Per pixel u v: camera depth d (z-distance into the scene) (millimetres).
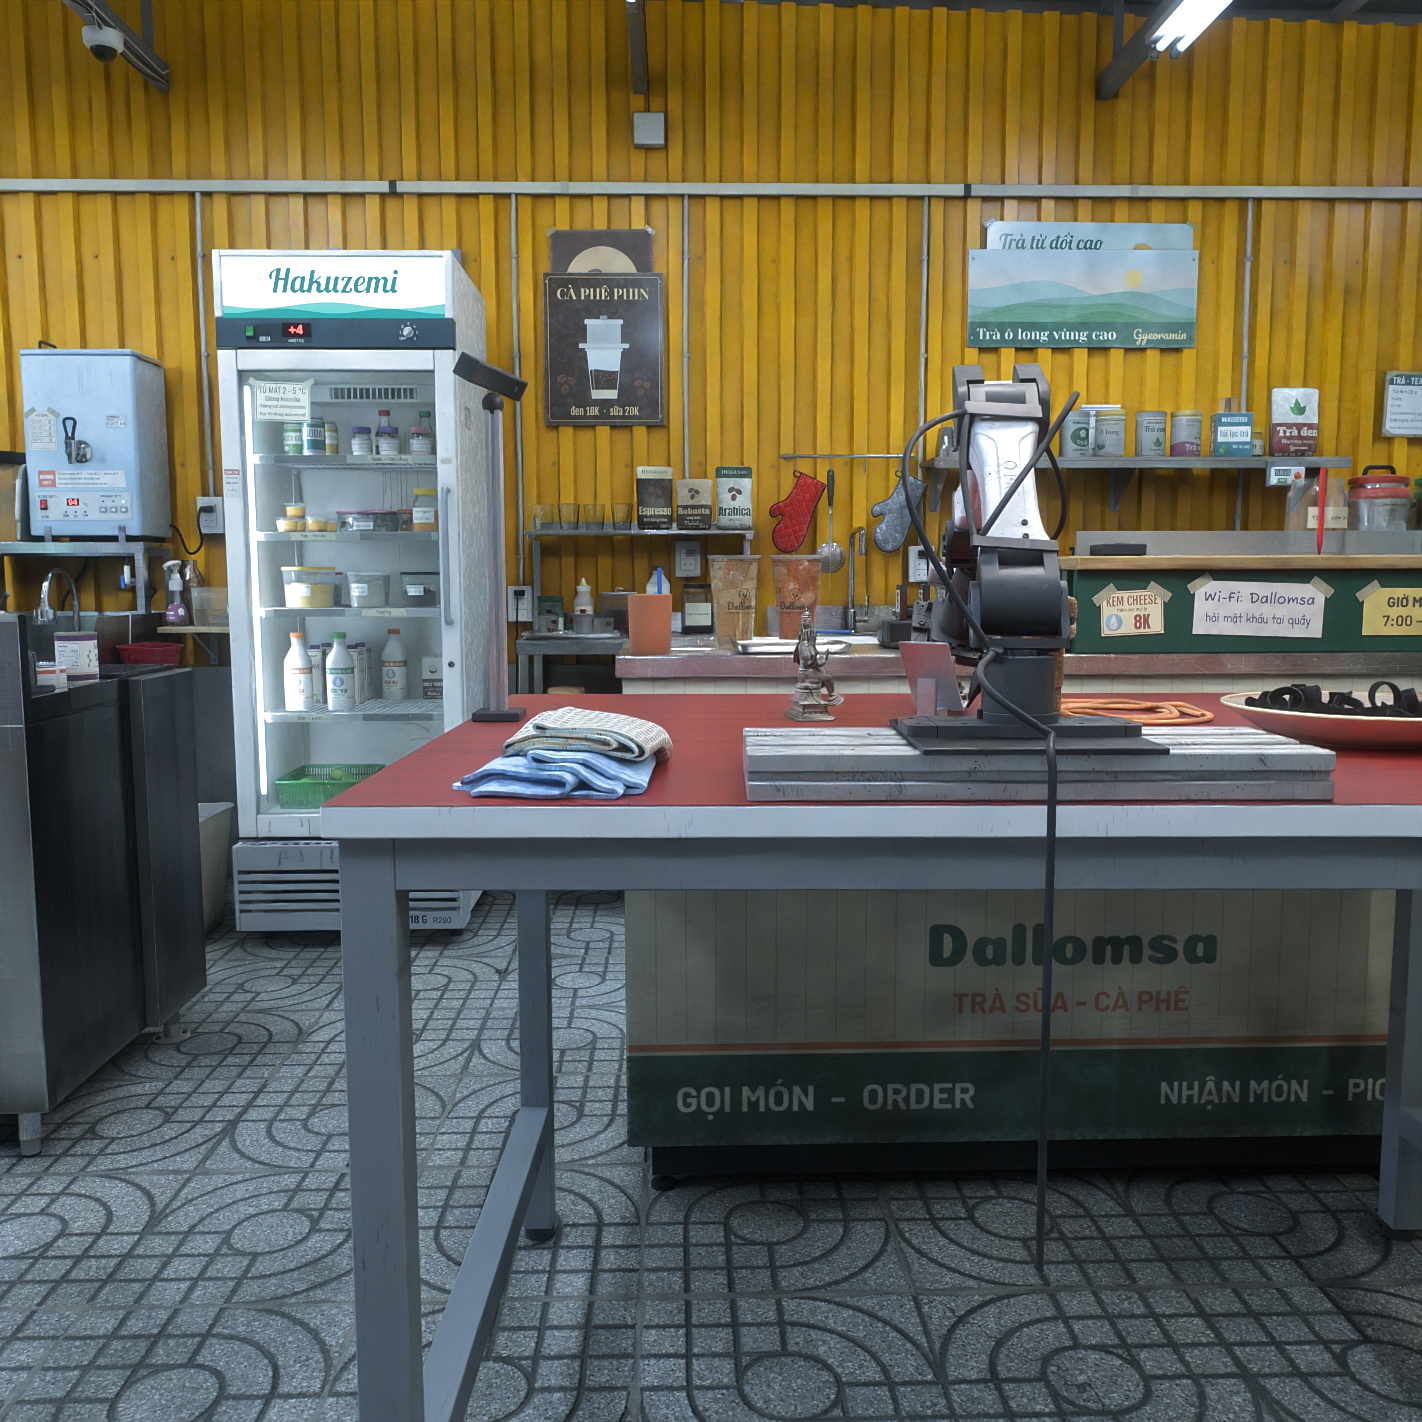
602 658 4191
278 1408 1537
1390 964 2025
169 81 3952
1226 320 4131
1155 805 974
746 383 4107
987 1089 2028
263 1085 2510
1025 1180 2108
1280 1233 1936
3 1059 2145
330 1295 1778
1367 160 4110
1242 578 1940
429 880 995
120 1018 2443
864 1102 2024
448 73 3975
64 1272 1839
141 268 4011
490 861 993
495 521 1529
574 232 4038
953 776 991
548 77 4006
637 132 3969
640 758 1052
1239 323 4155
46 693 2170
